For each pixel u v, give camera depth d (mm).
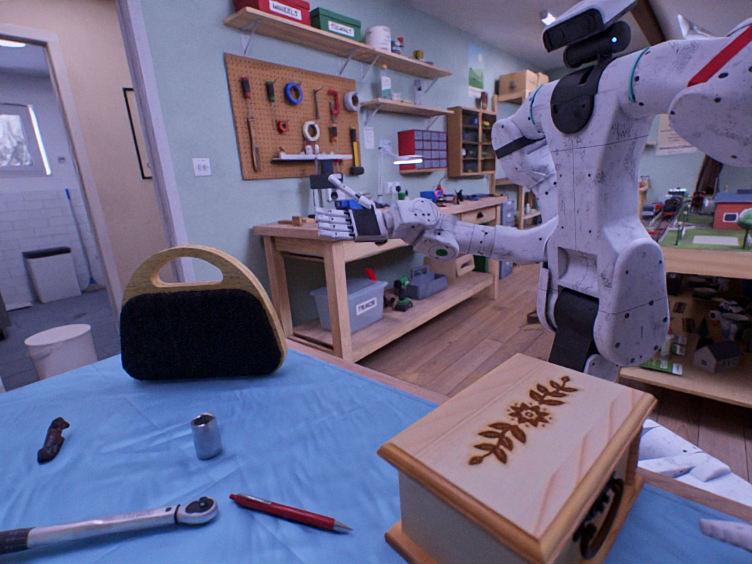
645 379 1706
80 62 2354
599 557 309
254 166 2108
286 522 372
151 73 1692
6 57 3548
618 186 716
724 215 1808
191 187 1898
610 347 742
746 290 2520
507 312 3090
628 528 344
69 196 4360
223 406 575
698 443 1549
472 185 4127
